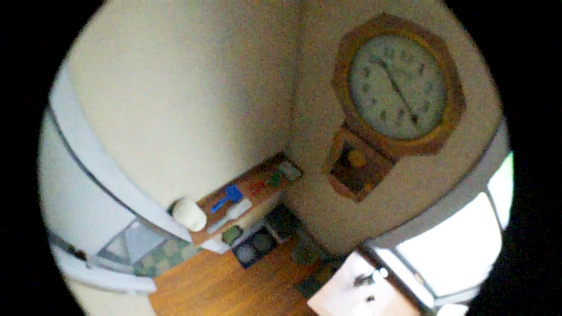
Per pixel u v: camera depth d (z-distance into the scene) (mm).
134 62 151
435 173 240
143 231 1088
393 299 389
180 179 471
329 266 1054
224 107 423
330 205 787
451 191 185
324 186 753
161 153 358
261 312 904
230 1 181
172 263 1116
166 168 401
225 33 253
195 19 177
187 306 826
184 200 498
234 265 1214
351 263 596
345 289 504
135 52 136
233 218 564
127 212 624
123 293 457
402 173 352
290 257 1292
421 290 299
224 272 1154
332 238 946
